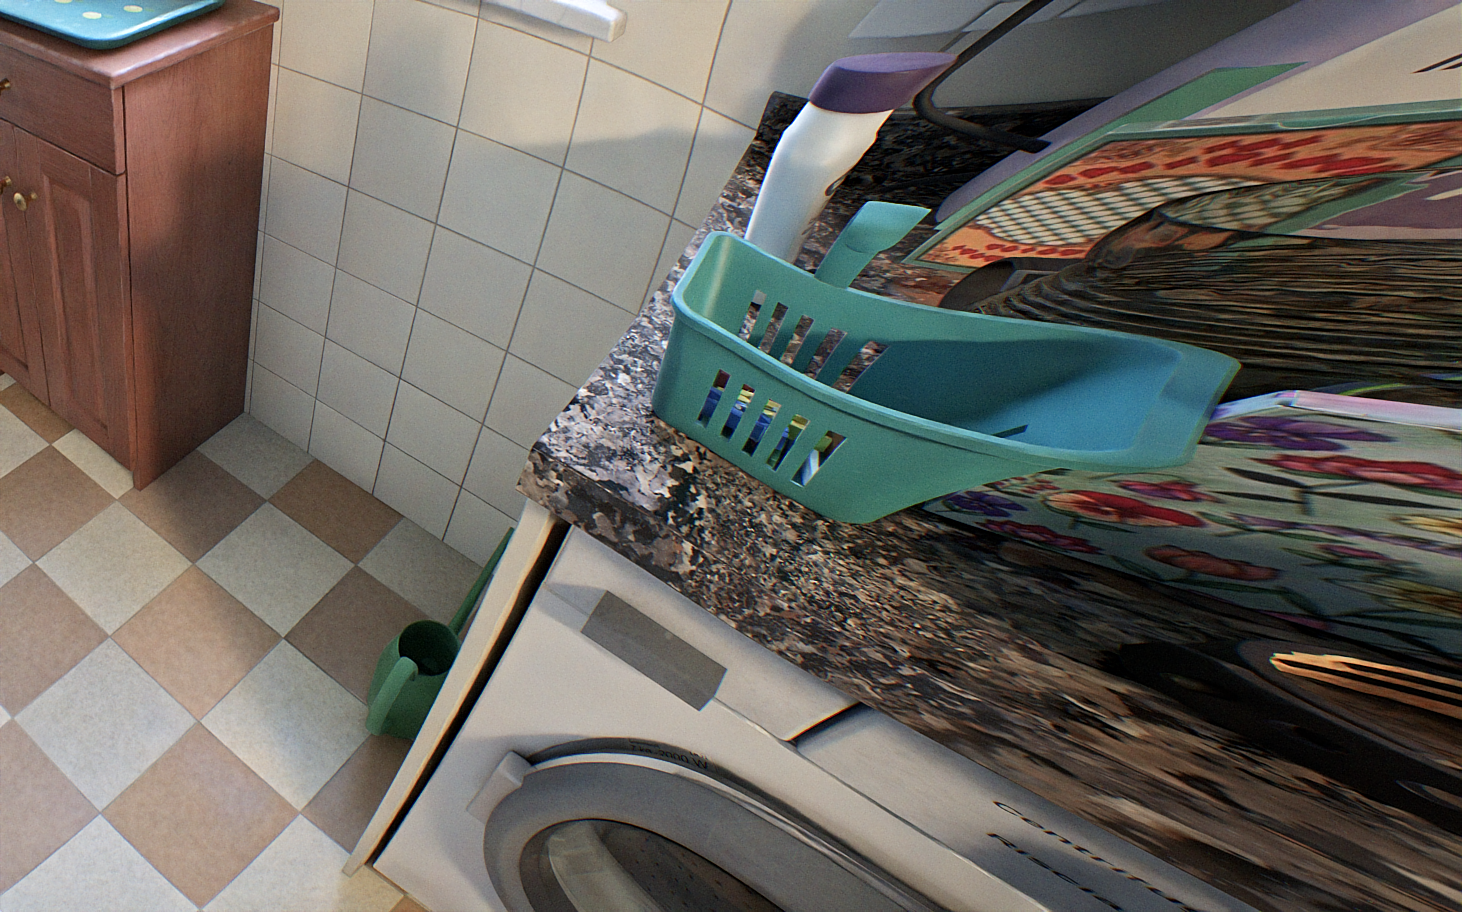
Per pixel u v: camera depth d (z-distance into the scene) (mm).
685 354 440
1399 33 545
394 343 1355
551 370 1155
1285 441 358
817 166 481
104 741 1243
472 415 1303
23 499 1602
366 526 1523
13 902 1061
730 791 514
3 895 1069
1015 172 600
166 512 1565
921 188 678
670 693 538
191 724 1258
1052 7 635
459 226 1162
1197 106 565
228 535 1520
